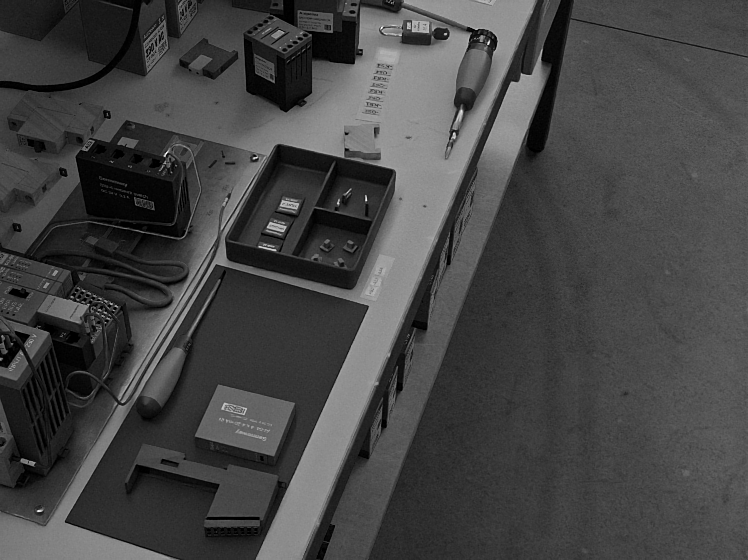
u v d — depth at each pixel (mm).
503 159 2232
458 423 2117
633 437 2111
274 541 927
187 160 1213
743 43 2945
